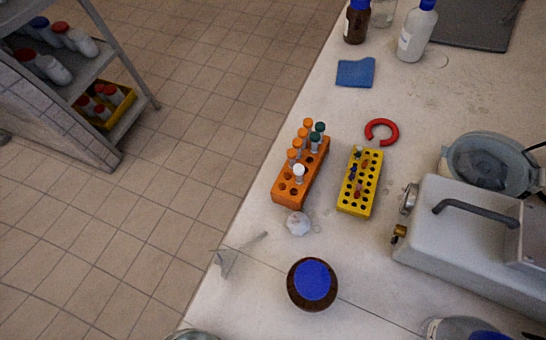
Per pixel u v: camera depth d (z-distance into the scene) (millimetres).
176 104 2068
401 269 600
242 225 675
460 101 779
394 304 572
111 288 1514
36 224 1728
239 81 2116
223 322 585
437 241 491
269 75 2116
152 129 1983
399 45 842
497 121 740
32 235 1699
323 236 646
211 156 1836
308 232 653
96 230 1674
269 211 685
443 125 750
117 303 1477
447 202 470
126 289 1505
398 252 551
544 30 860
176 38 2404
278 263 628
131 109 1897
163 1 2666
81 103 1793
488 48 841
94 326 1441
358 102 810
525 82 787
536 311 494
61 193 1812
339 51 909
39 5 1251
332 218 663
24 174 1904
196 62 2250
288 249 640
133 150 1914
